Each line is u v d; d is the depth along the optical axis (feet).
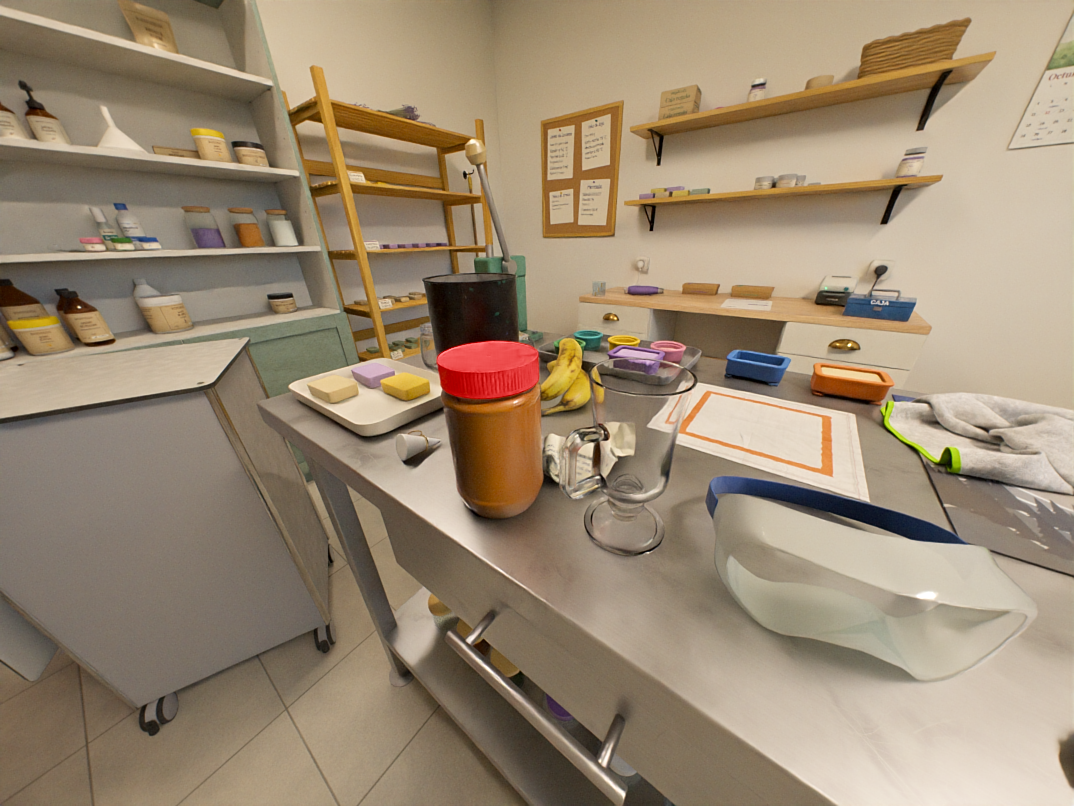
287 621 3.148
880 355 4.412
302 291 5.818
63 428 1.964
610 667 0.737
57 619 2.295
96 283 4.119
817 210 5.492
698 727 0.634
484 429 0.875
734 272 6.477
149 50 3.449
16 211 3.599
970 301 4.914
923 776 0.539
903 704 0.621
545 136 7.578
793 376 2.046
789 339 4.924
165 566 2.488
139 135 4.093
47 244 3.793
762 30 5.114
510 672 2.321
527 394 0.899
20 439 1.899
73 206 3.861
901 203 4.949
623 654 0.705
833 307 5.193
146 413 2.115
